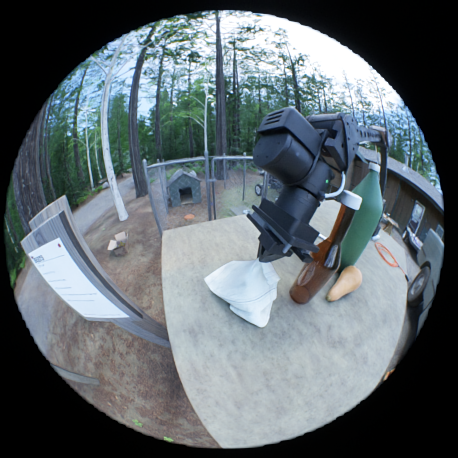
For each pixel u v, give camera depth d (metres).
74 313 0.612
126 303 0.209
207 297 0.245
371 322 0.101
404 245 1.237
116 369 0.353
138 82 1.796
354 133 0.071
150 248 1.910
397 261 0.194
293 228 0.125
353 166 2.429
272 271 0.202
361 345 0.073
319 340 0.134
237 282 0.206
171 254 0.355
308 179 0.123
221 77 3.121
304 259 0.139
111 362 0.393
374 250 0.298
